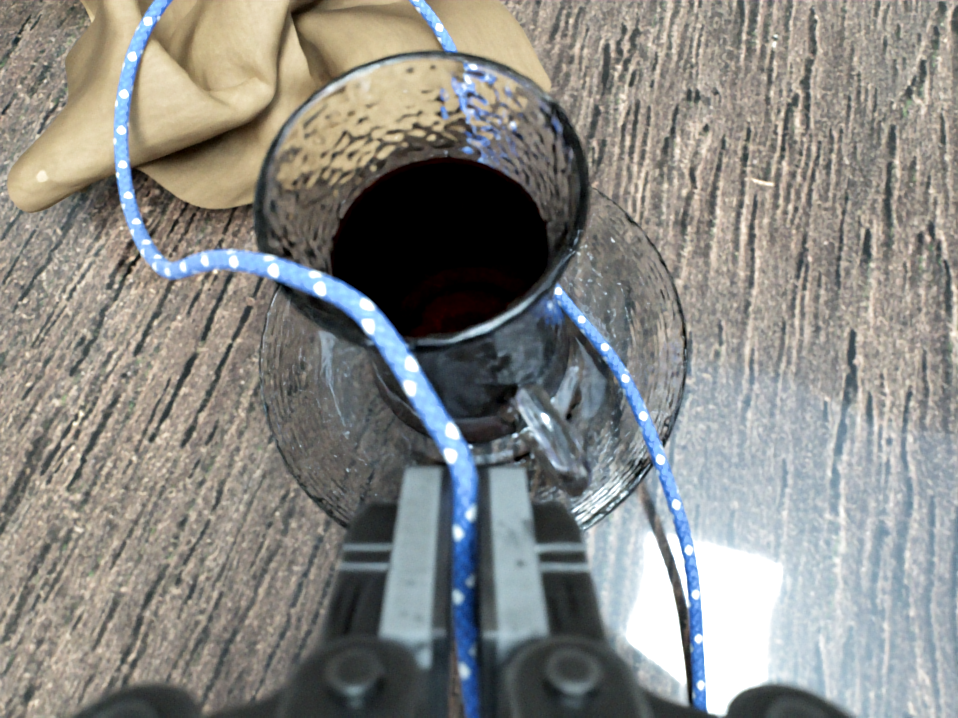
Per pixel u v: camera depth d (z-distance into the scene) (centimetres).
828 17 24.5
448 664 8.8
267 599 20.1
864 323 21.0
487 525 9.3
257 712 7.1
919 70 23.5
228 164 24.2
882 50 23.9
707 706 18.3
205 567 20.5
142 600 20.4
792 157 22.9
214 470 21.4
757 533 19.5
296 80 23.3
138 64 20.1
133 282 23.6
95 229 24.4
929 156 22.5
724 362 21.0
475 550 10.6
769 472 19.9
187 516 21.0
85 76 23.2
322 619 19.8
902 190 22.2
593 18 25.3
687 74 24.3
